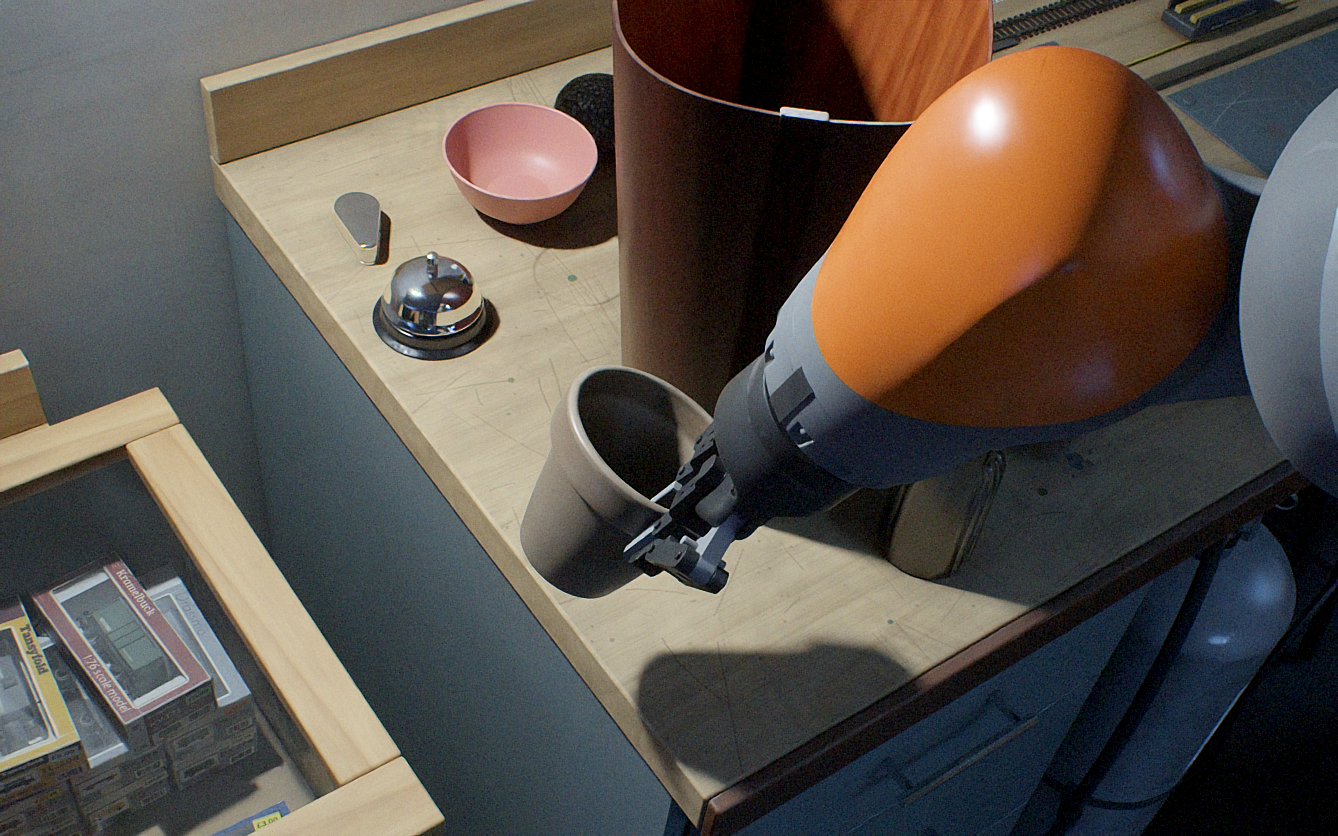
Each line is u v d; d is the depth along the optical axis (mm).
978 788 1331
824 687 974
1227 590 1389
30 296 1200
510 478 1045
